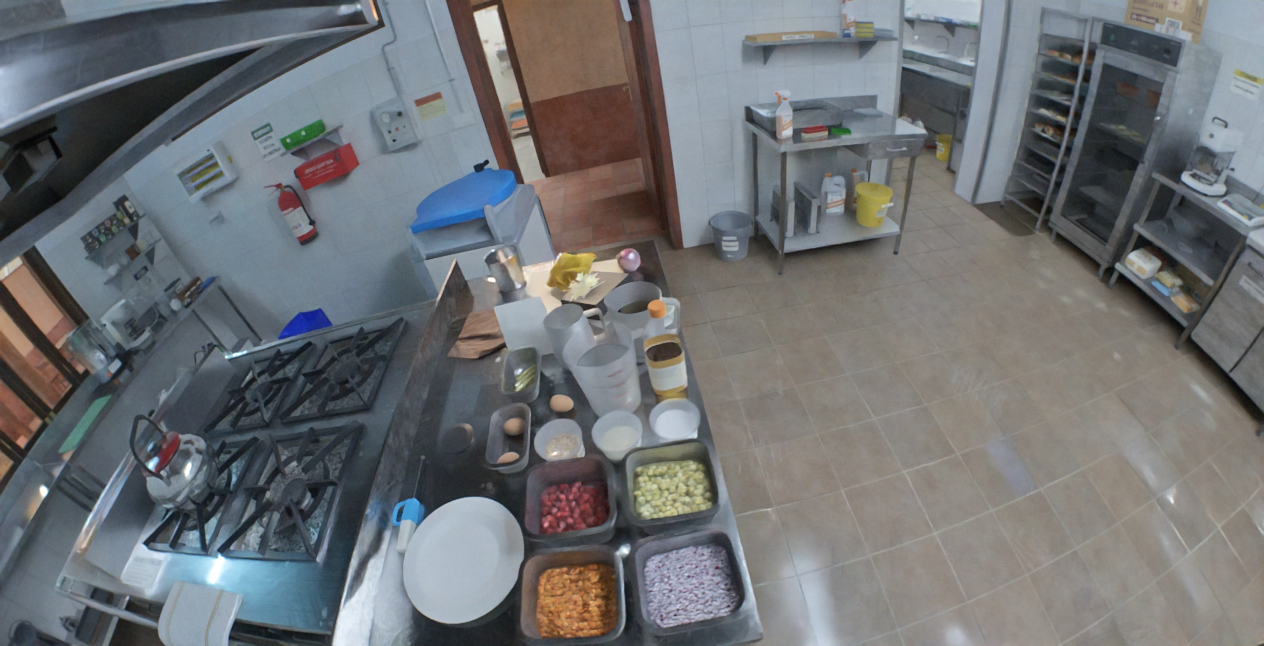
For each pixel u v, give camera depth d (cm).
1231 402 115.4
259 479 100.7
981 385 179.6
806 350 222.1
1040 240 254.0
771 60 232.5
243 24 50.8
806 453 177.5
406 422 101.8
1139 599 86.2
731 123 259.3
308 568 78.5
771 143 224.1
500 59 666.5
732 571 63.5
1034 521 125.7
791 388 205.6
